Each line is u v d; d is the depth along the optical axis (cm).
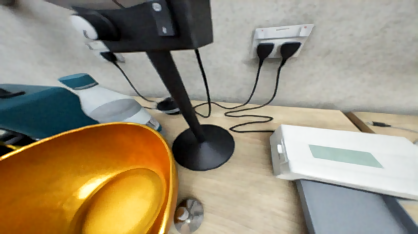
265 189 20.5
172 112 38.4
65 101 21.0
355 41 23.2
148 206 19.6
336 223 15.6
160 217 17.6
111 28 7.9
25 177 17.4
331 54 25.9
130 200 20.5
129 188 22.2
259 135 30.7
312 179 16.6
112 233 17.2
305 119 34.4
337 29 22.3
